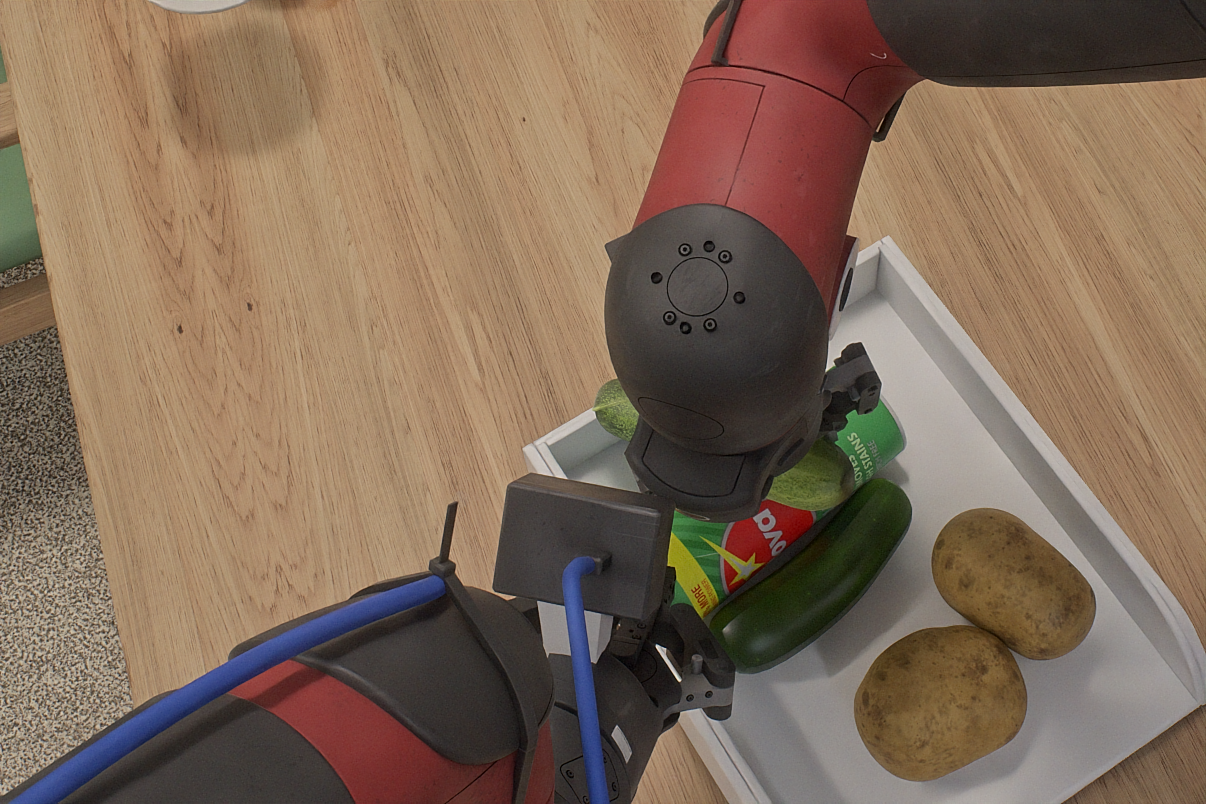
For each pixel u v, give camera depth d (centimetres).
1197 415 115.2
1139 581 103.4
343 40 132.1
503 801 55.7
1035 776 102.7
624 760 73.8
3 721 183.0
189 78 130.7
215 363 118.8
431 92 129.5
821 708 105.0
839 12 72.2
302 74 130.6
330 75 130.5
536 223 123.7
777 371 71.6
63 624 188.0
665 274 71.3
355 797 48.9
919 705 98.4
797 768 103.3
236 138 127.9
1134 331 118.4
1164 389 116.2
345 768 49.1
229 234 123.9
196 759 46.6
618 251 74.3
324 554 111.9
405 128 128.0
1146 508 112.1
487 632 55.8
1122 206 123.2
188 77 130.8
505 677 55.3
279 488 114.2
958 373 113.2
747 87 74.3
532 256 122.4
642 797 103.9
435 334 119.5
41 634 187.5
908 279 113.6
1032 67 65.3
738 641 102.7
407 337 119.5
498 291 121.1
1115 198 123.6
